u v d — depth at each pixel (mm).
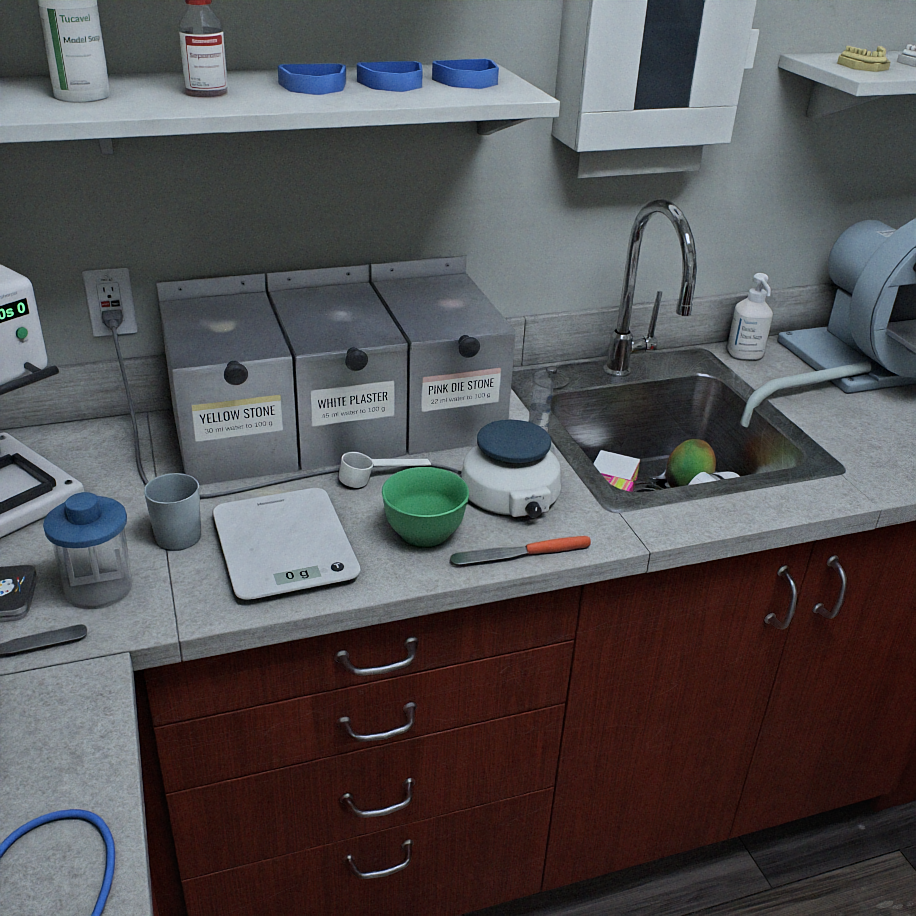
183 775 1404
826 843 2090
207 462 1517
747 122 1803
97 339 1634
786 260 1996
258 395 1485
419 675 1449
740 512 1527
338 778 1511
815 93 1799
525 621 1459
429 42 1552
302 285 1673
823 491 1584
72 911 938
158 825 1481
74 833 1009
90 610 1288
